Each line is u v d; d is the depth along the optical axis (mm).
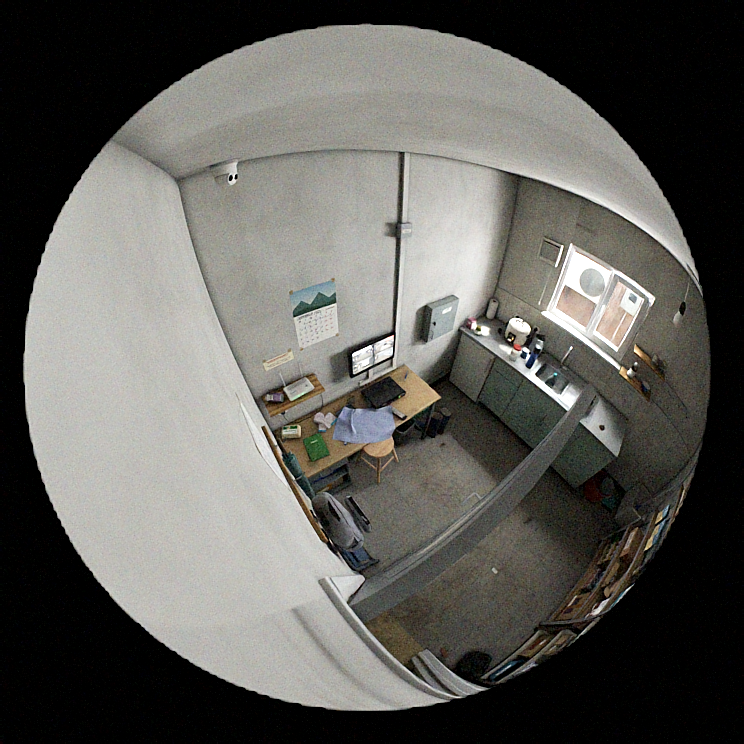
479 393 2947
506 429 2789
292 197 1066
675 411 1135
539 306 2384
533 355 2204
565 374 2242
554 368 2313
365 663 143
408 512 2179
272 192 995
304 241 1259
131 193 141
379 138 581
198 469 154
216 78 59
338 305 1664
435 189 1484
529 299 2460
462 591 1578
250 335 1407
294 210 1117
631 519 1399
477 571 1698
